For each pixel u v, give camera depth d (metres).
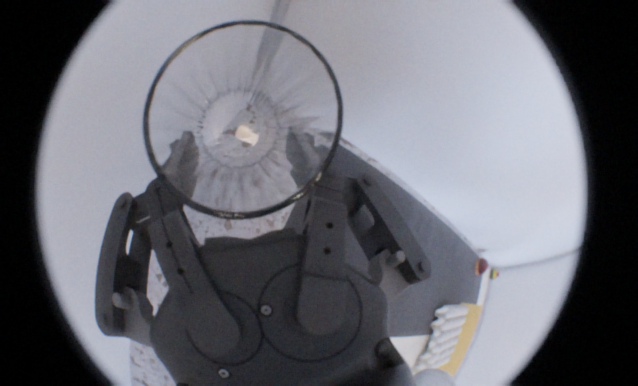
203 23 0.101
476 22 0.072
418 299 0.396
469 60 0.136
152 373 0.101
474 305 0.532
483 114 0.194
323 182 0.075
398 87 0.259
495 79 0.125
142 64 0.071
